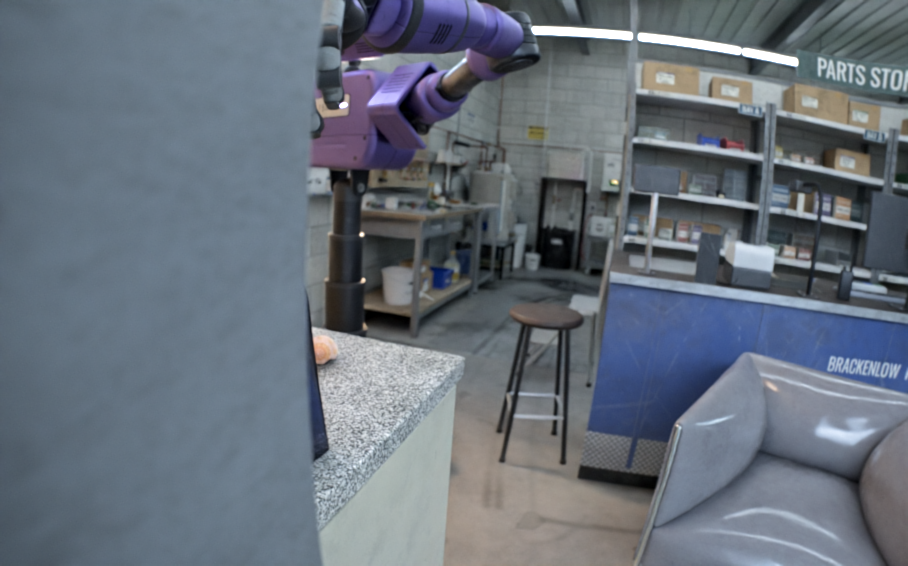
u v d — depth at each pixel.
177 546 0.104
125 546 0.088
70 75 0.067
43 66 0.062
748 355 1.421
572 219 6.993
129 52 0.078
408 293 3.778
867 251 1.479
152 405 0.099
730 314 1.621
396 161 1.581
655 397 1.755
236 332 0.128
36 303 0.068
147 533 0.095
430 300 3.984
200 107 0.102
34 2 0.059
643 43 6.331
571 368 3.225
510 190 5.920
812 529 0.861
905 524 0.731
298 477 0.164
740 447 1.082
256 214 0.130
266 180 0.132
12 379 0.064
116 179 0.083
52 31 0.063
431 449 0.693
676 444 0.979
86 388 0.080
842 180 2.956
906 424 0.964
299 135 0.143
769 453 1.268
